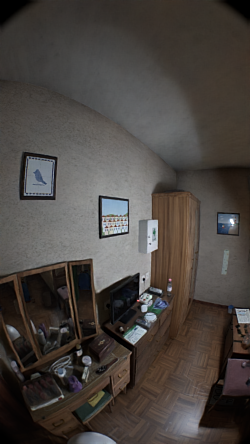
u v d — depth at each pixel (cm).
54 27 18.2
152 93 83.0
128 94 85.7
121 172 137.7
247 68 24.7
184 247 164.4
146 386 107.7
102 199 116.8
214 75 48.0
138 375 105.0
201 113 93.9
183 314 184.2
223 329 166.7
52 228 83.1
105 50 44.4
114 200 129.0
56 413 32.1
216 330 171.2
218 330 169.3
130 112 109.3
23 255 66.1
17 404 25.1
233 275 210.6
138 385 110.0
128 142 144.7
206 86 61.1
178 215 167.7
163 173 226.5
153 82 71.3
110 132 121.0
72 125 87.2
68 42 32.3
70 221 94.6
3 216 54.5
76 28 24.7
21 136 57.1
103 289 123.8
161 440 38.1
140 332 109.6
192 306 256.3
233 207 208.2
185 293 173.7
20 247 64.5
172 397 87.0
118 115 113.6
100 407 60.4
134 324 120.4
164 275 185.2
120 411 76.6
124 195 143.4
